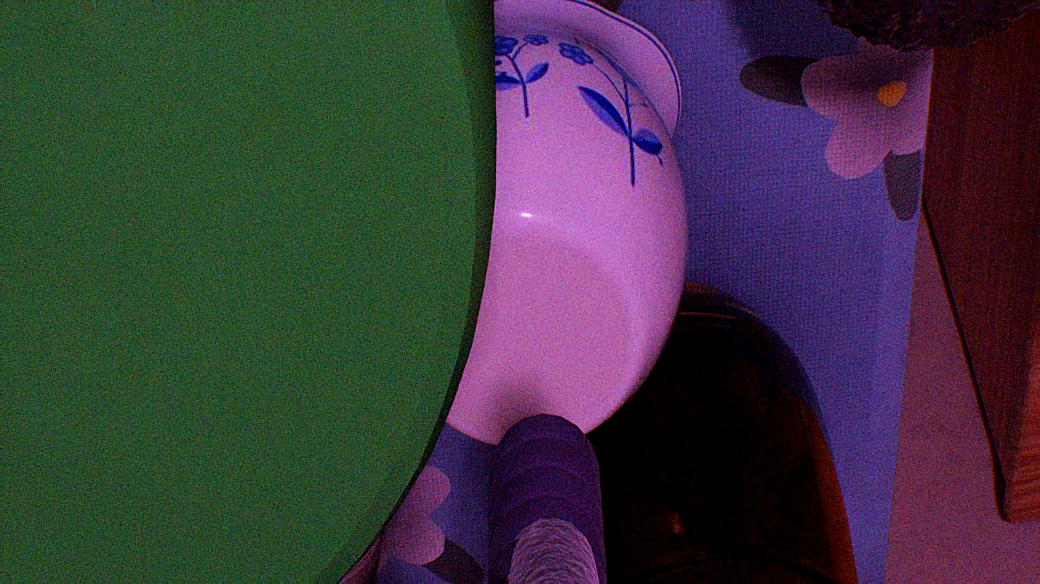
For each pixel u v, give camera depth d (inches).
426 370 8.08
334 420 8.20
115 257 7.62
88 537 8.50
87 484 8.31
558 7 16.08
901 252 18.66
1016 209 46.75
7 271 7.61
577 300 14.64
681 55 17.08
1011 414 48.52
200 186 7.45
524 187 14.31
